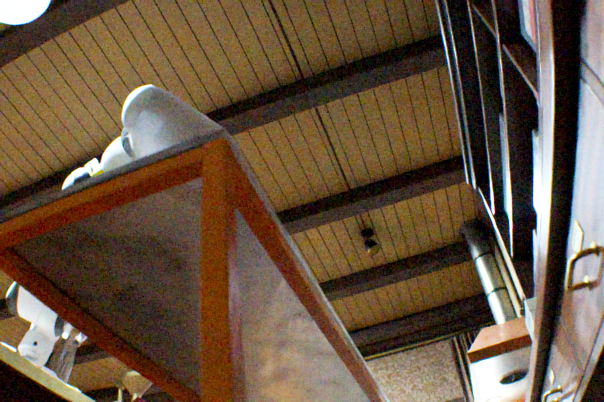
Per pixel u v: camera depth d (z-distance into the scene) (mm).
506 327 3317
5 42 2391
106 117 2993
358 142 3367
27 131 2980
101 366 5314
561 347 911
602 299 616
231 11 2599
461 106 2116
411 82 3054
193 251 740
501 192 2175
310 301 821
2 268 684
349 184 3646
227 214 520
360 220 3949
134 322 867
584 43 454
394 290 4740
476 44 1615
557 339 931
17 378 925
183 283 795
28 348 1298
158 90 953
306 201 3727
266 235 689
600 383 782
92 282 771
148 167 607
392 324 5107
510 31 1312
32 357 1323
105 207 618
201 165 586
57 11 2324
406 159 3524
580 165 577
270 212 697
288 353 1004
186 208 673
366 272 4417
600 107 468
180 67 2811
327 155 3423
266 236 691
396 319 5126
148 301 823
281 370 1059
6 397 994
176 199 659
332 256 4246
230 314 446
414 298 4890
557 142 582
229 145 600
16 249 696
